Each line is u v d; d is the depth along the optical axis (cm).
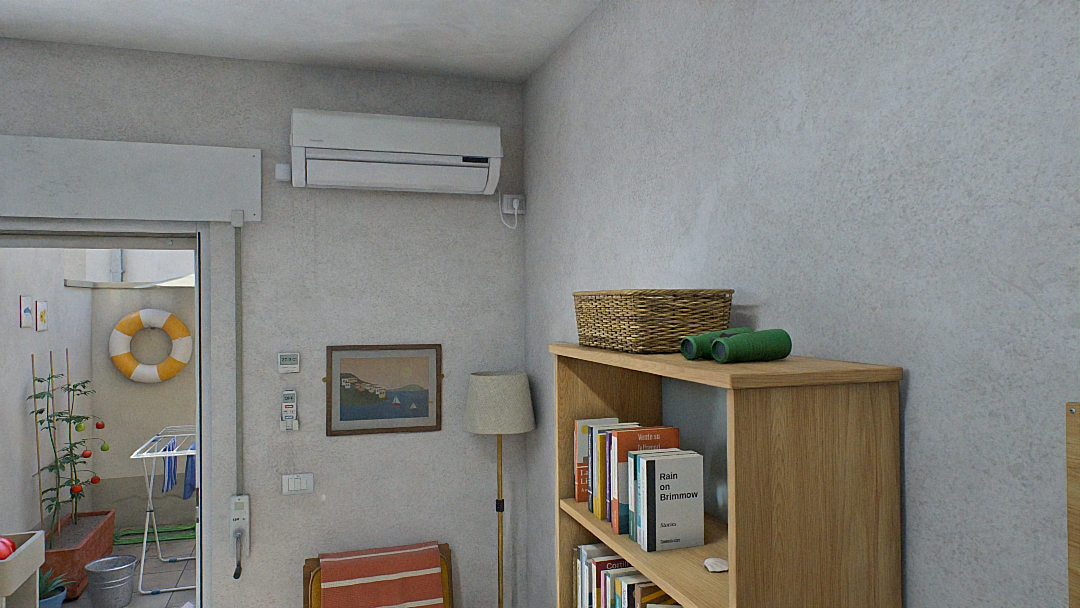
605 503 161.3
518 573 312.3
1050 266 91.3
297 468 285.3
